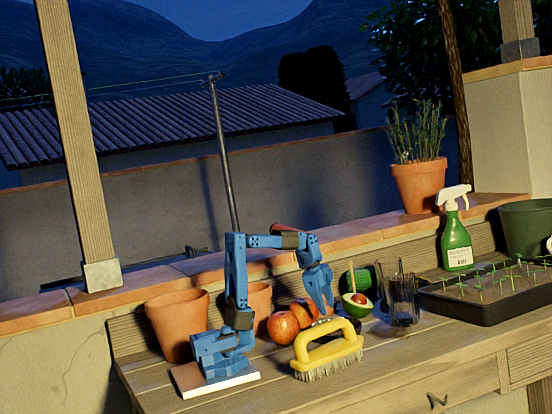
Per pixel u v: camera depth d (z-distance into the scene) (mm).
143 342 1374
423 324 1249
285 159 5156
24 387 1309
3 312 1366
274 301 1498
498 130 1906
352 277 1446
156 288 1395
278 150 5129
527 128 1807
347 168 5394
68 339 1342
